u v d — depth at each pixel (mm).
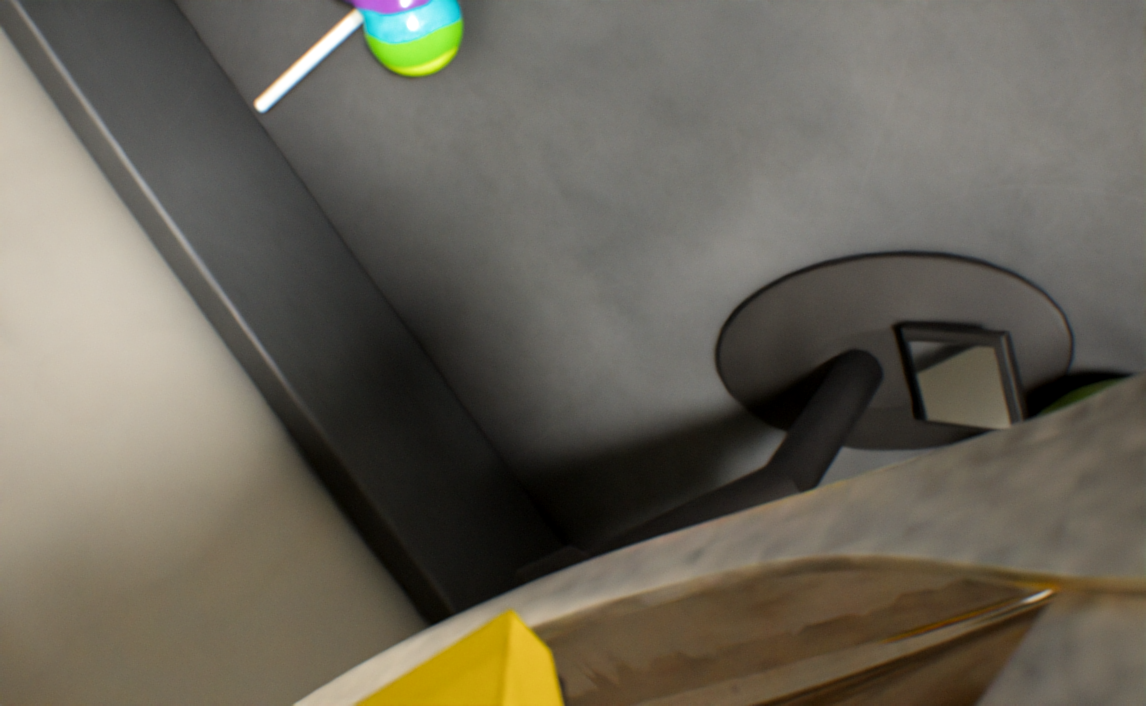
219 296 458
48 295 431
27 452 406
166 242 458
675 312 460
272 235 482
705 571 81
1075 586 62
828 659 90
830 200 420
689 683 97
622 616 96
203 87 486
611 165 447
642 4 420
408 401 495
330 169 495
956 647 84
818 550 76
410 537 472
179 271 461
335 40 450
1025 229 398
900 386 422
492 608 95
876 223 417
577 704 102
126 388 438
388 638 470
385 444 480
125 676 400
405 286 502
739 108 420
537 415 501
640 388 478
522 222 470
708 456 478
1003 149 391
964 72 387
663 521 352
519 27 440
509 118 456
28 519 398
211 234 464
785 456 376
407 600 482
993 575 66
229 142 485
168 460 439
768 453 467
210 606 428
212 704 415
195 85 484
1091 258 393
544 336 486
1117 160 378
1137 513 62
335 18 468
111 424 429
